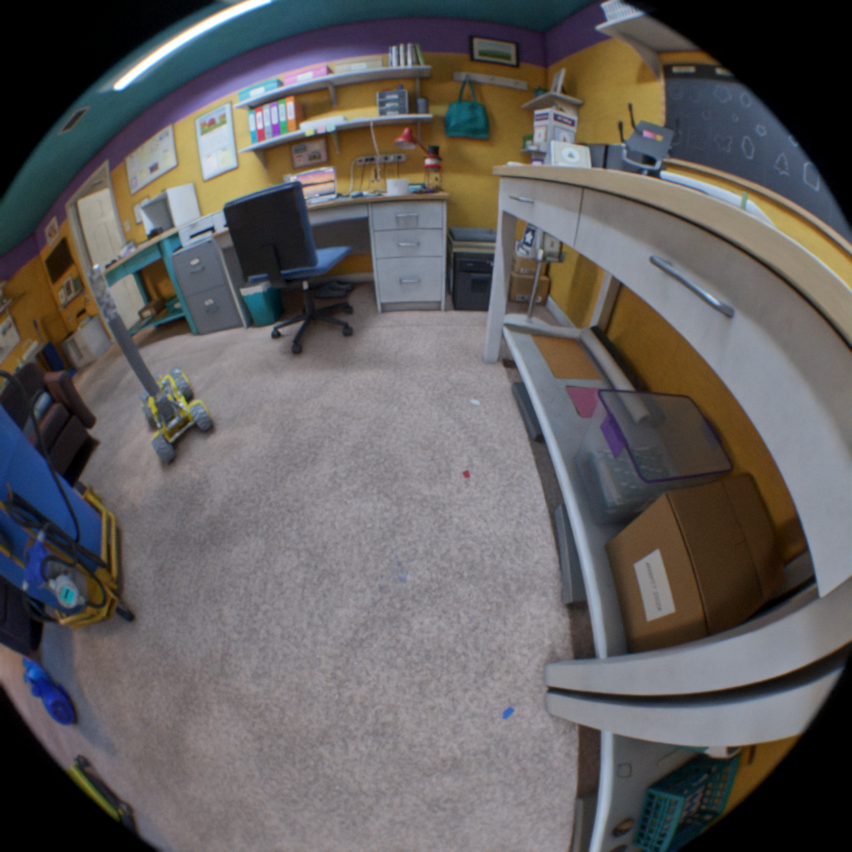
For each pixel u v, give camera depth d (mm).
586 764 364
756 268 100
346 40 563
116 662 453
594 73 421
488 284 1635
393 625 692
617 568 542
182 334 1924
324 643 653
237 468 1027
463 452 1057
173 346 1799
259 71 636
